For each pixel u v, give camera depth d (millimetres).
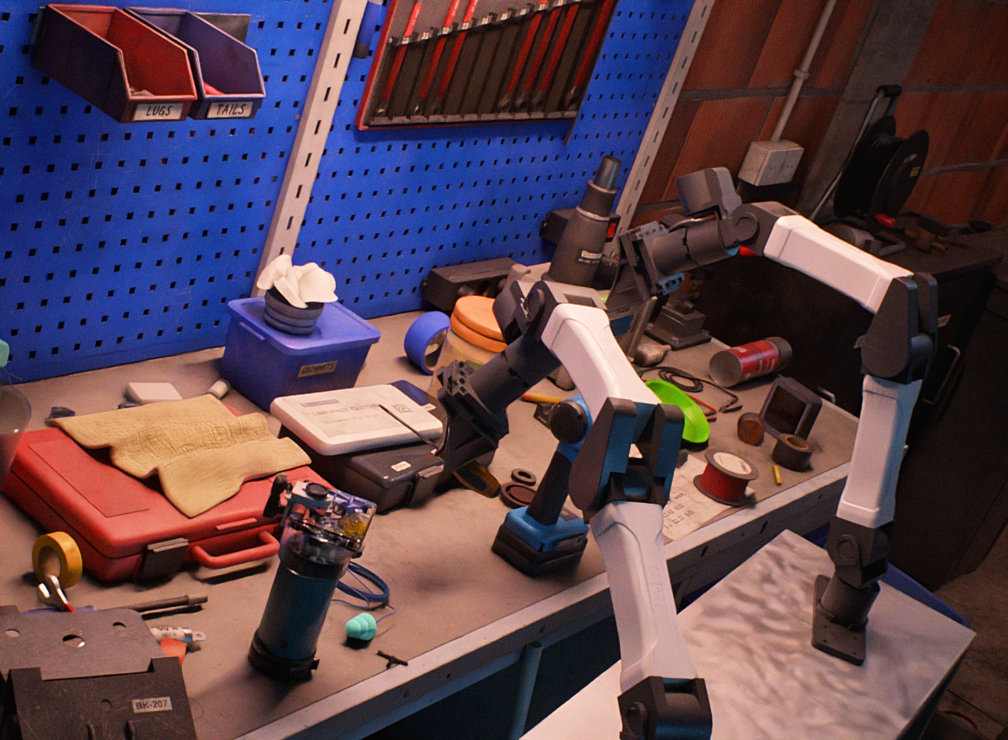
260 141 2287
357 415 2192
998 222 5382
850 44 3765
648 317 2810
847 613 2155
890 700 2048
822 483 2680
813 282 3571
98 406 2175
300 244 2475
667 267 2264
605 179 2628
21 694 1305
